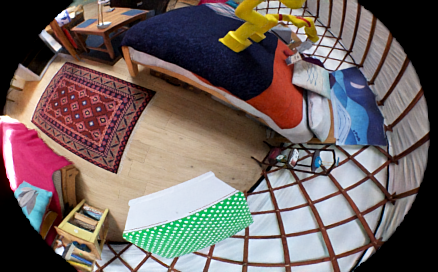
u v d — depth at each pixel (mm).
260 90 577
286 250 304
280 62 716
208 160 1071
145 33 280
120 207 638
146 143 831
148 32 282
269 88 589
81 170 507
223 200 592
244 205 627
